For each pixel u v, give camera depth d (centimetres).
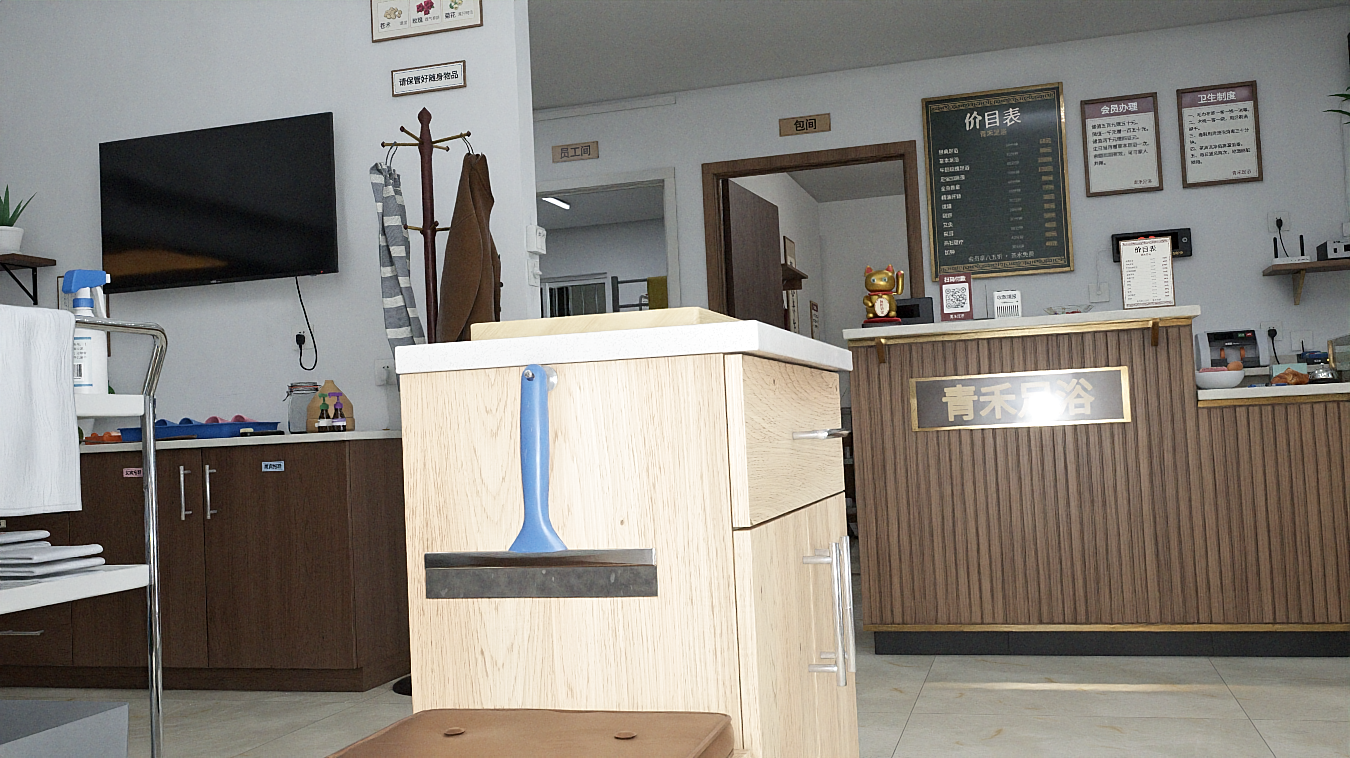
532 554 124.1
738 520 122.9
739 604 122.6
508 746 109.1
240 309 437.3
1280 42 558.7
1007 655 388.7
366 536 385.5
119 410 206.4
